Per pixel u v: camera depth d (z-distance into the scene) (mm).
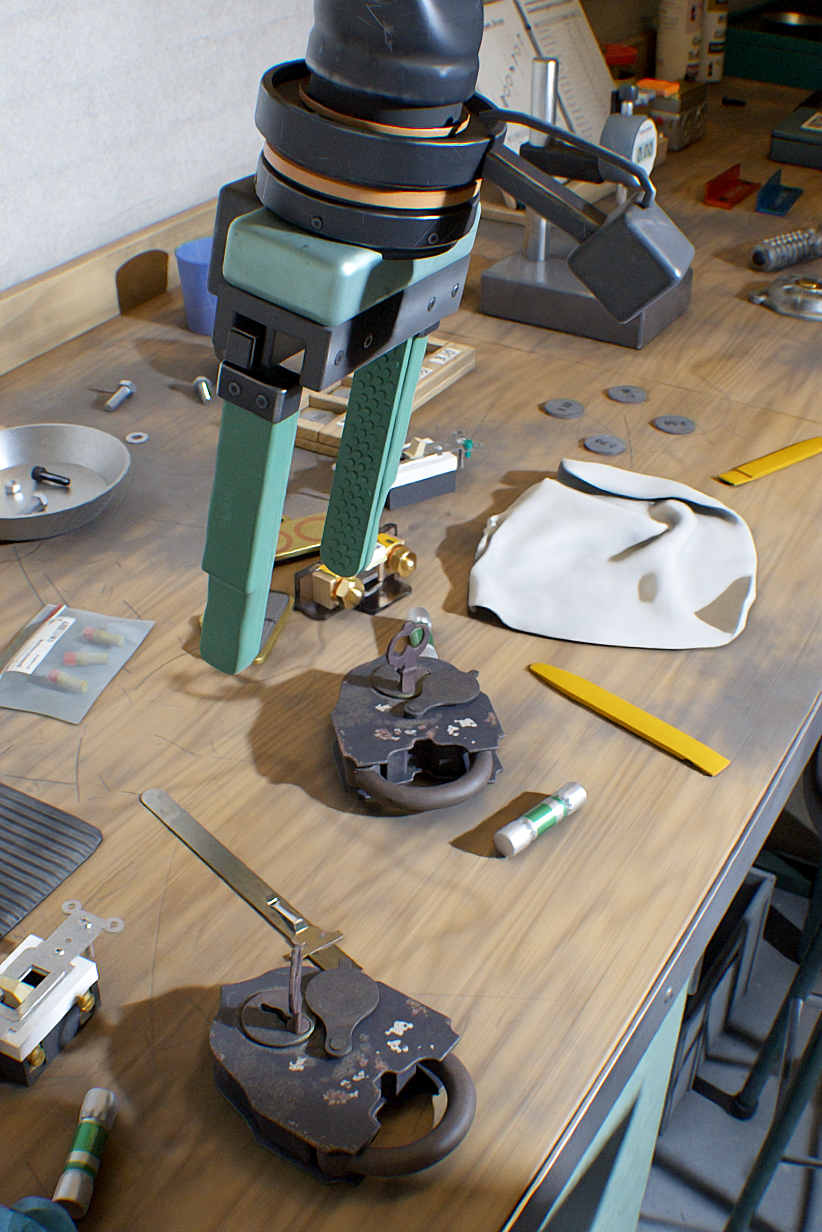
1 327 1101
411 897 642
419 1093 549
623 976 603
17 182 1092
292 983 520
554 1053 567
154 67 1190
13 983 545
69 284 1156
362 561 515
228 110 1301
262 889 643
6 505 914
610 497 951
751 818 691
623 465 998
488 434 1034
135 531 912
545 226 1219
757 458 1013
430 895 644
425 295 429
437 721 713
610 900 642
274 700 764
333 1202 506
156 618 828
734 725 751
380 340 416
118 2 1123
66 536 906
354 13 354
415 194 378
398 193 377
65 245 1166
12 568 873
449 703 720
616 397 1086
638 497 943
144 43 1168
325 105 377
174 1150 523
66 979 562
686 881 652
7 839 662
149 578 865
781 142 1690
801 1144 1581
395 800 677
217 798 697
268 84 380
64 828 670
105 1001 586
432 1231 496
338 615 834
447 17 359
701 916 635
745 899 1709
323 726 746
